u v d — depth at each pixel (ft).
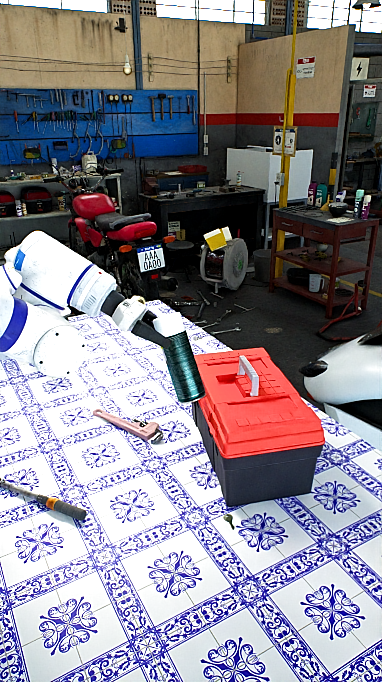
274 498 4.026
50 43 20.992
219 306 15.803
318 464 4.434
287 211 15.331
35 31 20.577
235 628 3.053
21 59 20.690
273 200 20.422
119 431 4.925
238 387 4.347
